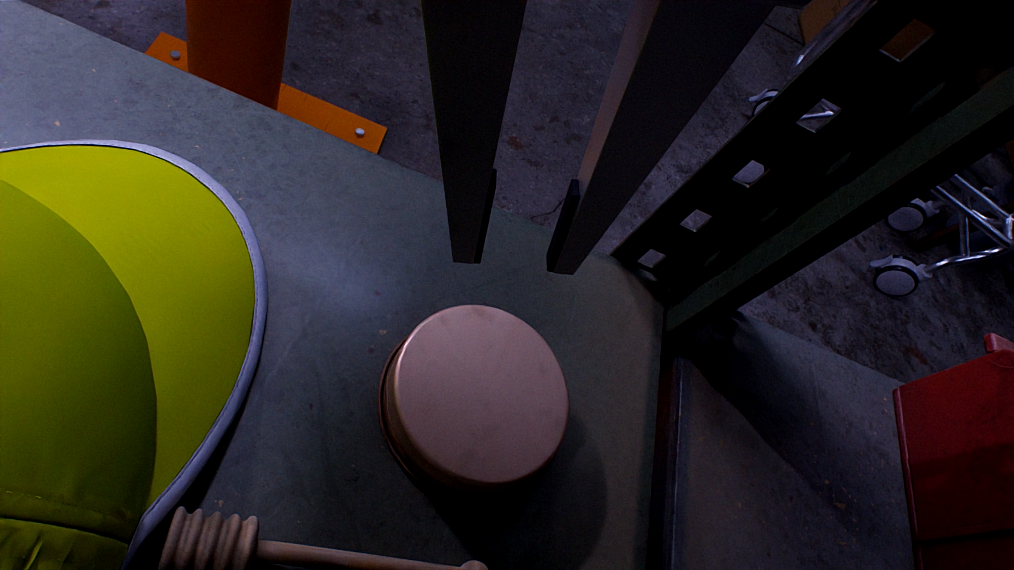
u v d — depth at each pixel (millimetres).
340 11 1505
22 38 269
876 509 326
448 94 133
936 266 1681
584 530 262
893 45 2006
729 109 1932
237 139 286
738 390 329
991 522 293
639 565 264
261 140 290
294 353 251
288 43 1400
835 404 350
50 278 153
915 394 357
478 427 242
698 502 289
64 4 1234
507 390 254
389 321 272
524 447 245
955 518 309
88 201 214
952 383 338
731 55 123
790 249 257
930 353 1748
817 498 315
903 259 1735
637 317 326
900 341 1723
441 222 307
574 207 165
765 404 331
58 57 271
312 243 276
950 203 1640
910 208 1890
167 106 280
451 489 242
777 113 246
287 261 268
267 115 298
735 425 317
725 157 270
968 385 330
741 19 117
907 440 350
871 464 340
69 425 146
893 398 371
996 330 1922
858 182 234
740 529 290
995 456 303
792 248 256
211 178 256
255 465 227
